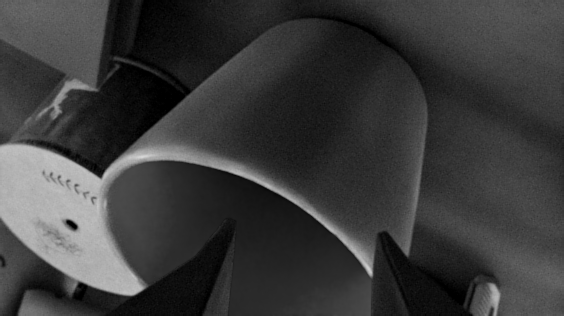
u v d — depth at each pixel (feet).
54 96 1.158
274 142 0.773
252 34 1.057
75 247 1.193
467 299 1.194
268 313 1.011
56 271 1.656
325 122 0.818
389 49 0.967
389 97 0.909
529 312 1.232
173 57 1.148
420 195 1.144
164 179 0.984
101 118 1.096
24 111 1.401
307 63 0.886
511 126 0.989
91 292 1.677
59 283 1.668
